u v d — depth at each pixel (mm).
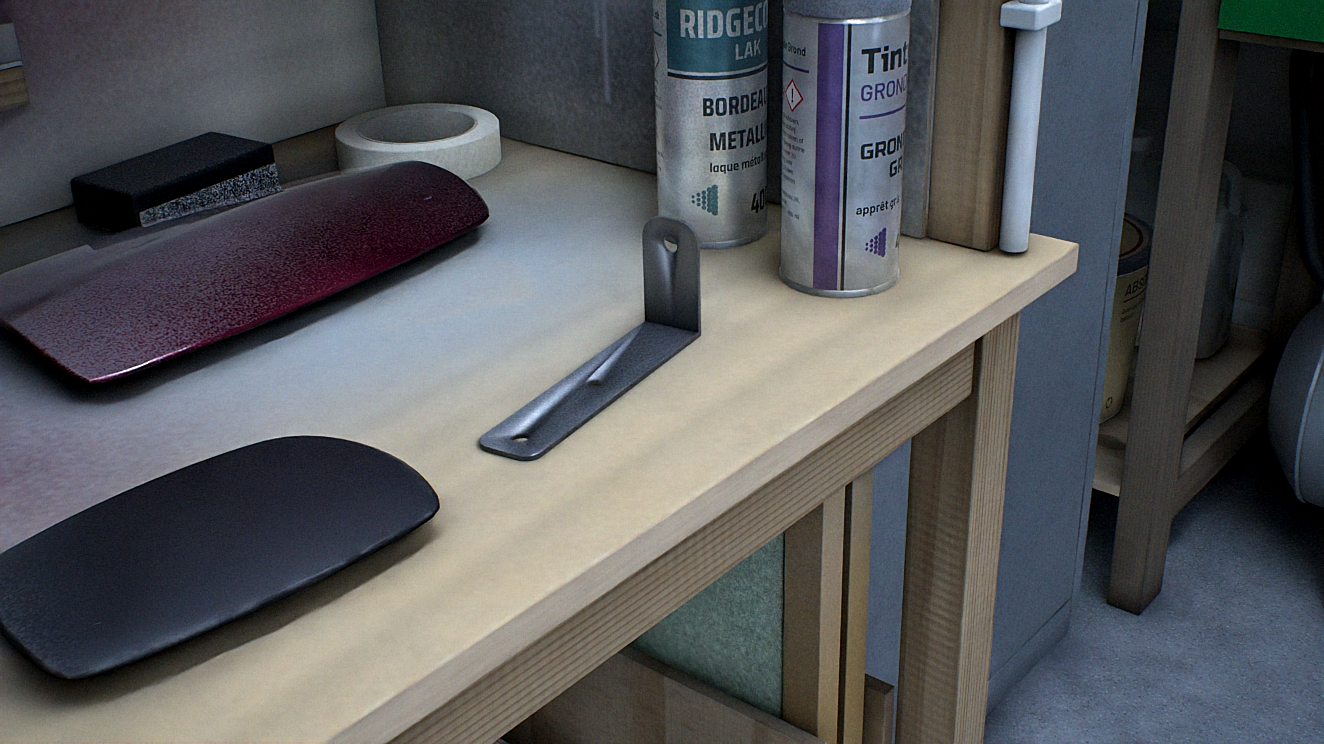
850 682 1001
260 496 587
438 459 664
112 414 710
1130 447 1852
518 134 1068
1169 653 1862
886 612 1462
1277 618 1921
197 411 710
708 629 1022
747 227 881
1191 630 1903
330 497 590
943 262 852
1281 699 1778
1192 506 2166
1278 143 2181
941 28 830
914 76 845
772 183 937
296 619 558
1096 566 2036
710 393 714
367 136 1041
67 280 781
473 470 654
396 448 673
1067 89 1464
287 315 808
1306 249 1798
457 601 566
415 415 701
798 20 759
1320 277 1800
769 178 937
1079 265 1603
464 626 552
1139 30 1561
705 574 720
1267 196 2218
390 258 831
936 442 927
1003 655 1733
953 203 864
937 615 977
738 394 712
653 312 778
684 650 1046
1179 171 1686
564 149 1044
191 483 601
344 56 1108
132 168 943
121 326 737
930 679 1001
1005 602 1694
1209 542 2081
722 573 731
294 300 782
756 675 1006
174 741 498
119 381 741
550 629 577
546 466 656
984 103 829
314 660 536
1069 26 1431
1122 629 1908
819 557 925
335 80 1107
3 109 886
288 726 504
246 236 817
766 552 958
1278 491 2197
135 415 708
